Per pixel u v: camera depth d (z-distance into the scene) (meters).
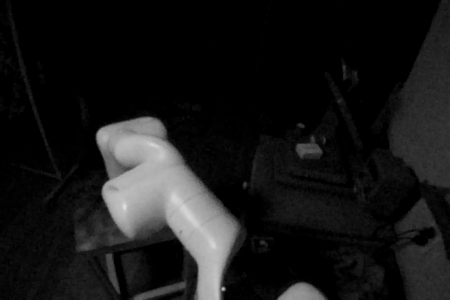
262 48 3.515
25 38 1.094
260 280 0.643
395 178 0.615
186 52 4.497
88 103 1.610
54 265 1.249
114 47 2.078
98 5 1.506
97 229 0.756
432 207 0.479
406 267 0.677
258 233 0.767
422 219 0.668
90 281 1.226
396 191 0.634
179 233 0.342
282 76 4.117
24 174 1.745
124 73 2.537
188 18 3.994
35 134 2.123
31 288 1.110
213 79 3.621
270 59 4.430
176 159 0.480
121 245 0.747
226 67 4.113
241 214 1.273
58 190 1.687
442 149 0.640
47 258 1.272
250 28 5.809
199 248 0.319
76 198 0.838
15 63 1.083
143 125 0.620
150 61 3.994
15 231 1.355
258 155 1.012
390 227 0.783
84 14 4.263
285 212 0.795
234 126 2.653
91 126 1.730
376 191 0.645
